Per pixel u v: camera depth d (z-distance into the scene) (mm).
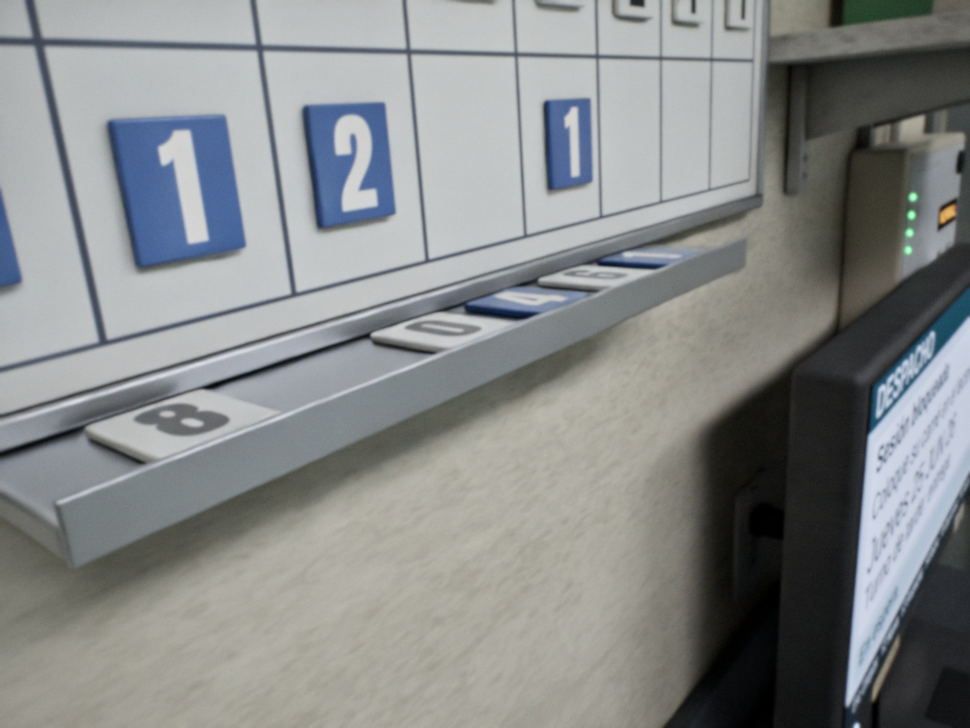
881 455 559
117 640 278
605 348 510
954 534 2206
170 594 291
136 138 241
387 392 253
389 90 322
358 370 283
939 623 928
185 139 253
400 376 257
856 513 535
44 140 225
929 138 949
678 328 588
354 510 358
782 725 612
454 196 361
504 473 443
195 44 256
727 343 665
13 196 221
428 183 346
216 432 221
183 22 252
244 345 286
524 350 308
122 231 246
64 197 231
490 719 467
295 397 259
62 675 264
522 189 399
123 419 238
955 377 761
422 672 412
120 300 248
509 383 435
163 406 247
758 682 805
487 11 360
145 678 288
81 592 265
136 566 279
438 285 361
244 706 325
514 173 392
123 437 223
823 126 686
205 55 259
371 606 375
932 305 658
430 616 410
